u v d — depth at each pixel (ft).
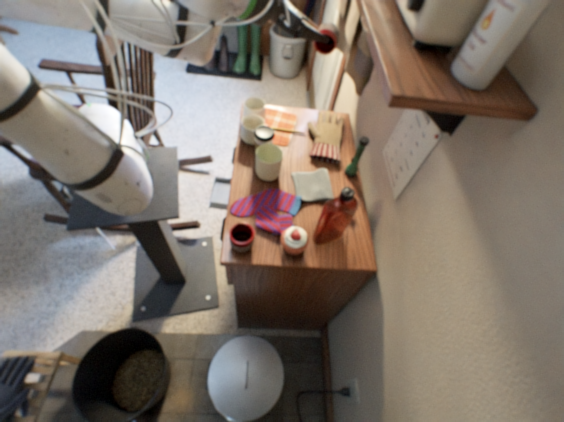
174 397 4.014
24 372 3.002
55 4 1.546
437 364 1.809
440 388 1.766
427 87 1.241
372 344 2.790
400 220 2.405
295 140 3.457
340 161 3.273
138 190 2.055
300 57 8.218
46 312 4.461
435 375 1.821
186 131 6.951
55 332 4.326
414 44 1.421
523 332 1.253
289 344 4.549
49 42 8.343
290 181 3.097
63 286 4.698
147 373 4.090
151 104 4.804
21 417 2.946
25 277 4.712
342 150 3.449
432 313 1.894
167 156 3.182
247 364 3.408
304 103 8.052
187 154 6.551
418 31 1.330
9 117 1.319
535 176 1.246
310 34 2.423
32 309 4.463
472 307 1.553
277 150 2.972
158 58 8.487
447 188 1.828
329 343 4.307
